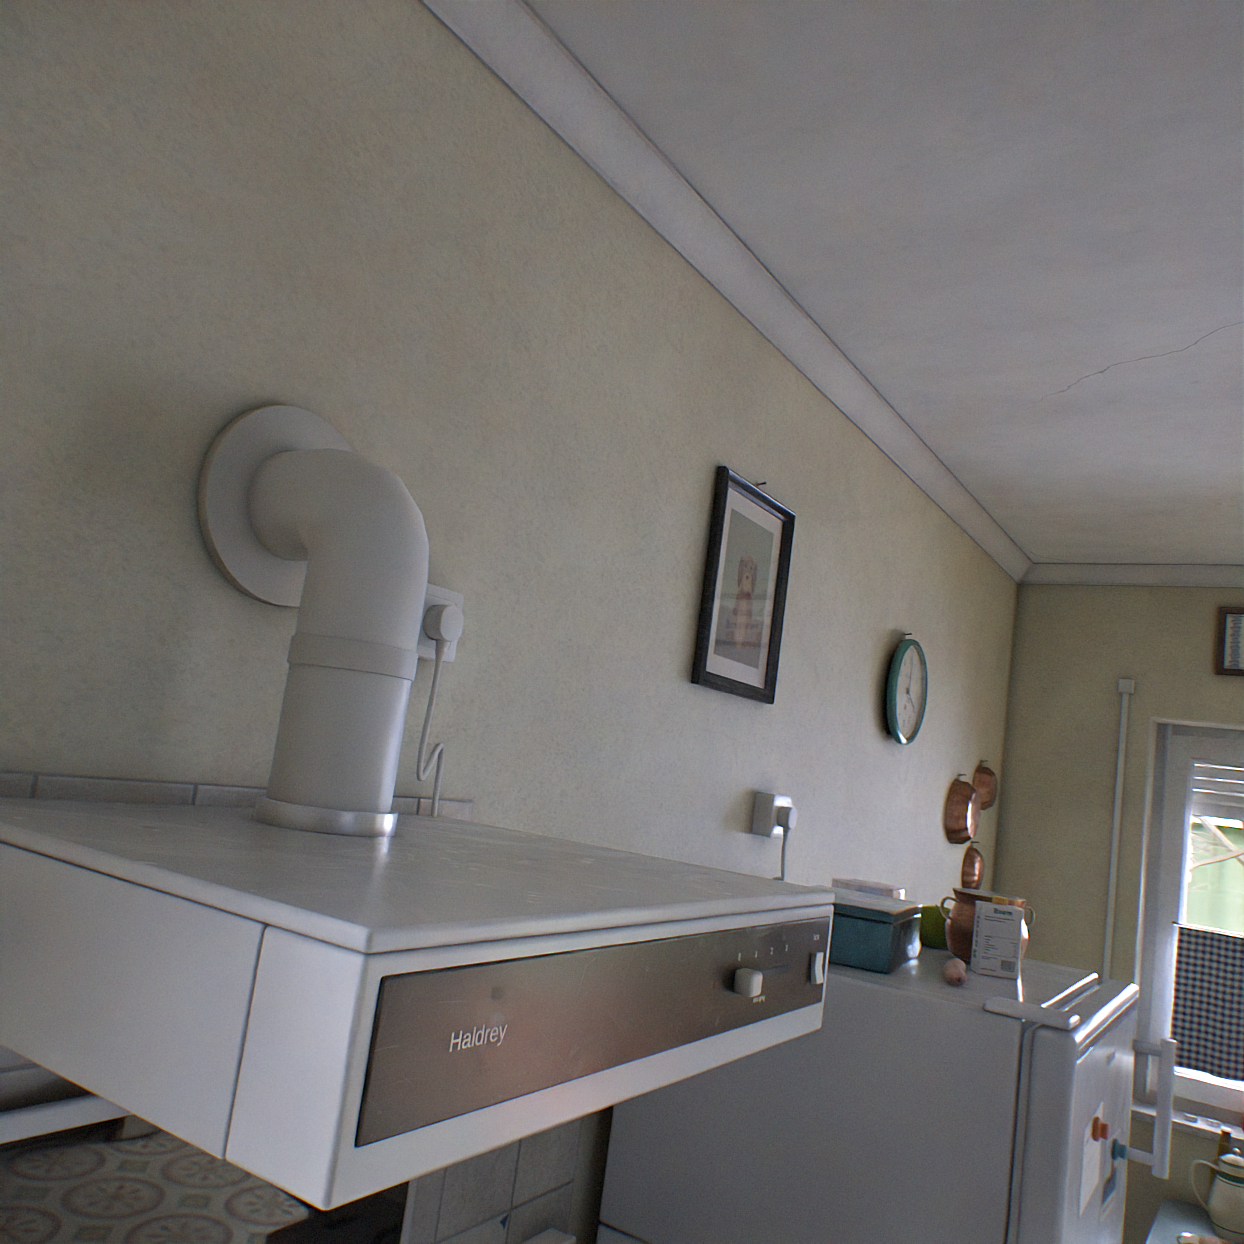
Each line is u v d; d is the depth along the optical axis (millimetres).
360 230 1117
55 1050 597
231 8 975
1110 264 1645
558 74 1332
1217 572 3346
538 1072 595
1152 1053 1644
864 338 2032
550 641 1427
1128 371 2019
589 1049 637
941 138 1390
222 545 974
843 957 1477
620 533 1561
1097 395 2152
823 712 2251
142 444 919
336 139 1085
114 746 908
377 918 516
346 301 1104
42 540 849
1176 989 3301
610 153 1461
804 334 2000
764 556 1960
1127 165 1394
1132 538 3169
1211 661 3341
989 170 1446
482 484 1297
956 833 3070
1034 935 3473
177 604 953
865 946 1466
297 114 1043
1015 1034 1261
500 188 1303
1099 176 1426
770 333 1943
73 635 874
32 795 848
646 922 693
